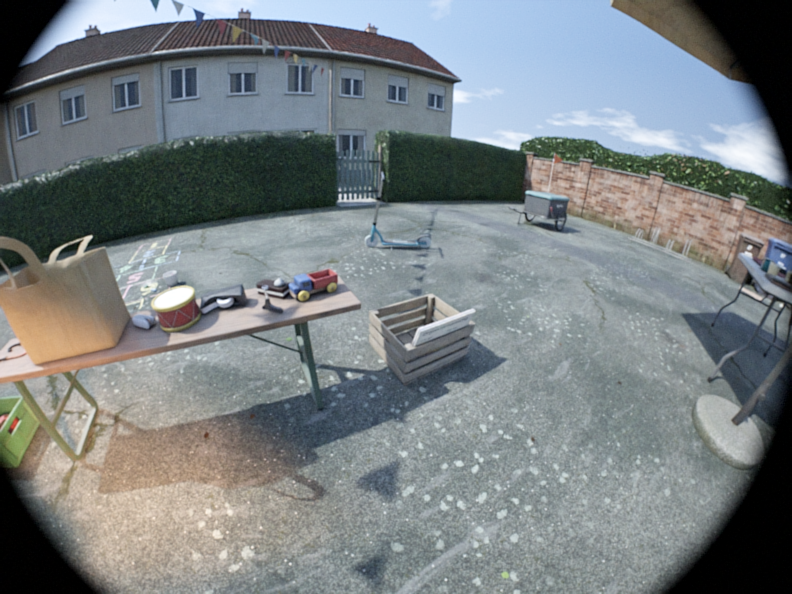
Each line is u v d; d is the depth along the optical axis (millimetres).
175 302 671
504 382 1141
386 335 1180
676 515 417
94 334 528
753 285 2391
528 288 2049
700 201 3196
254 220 4076
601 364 1192
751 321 1394
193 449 752
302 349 1034
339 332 1487
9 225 2040
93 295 506
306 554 509
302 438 873
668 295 1970
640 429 782
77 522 358
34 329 410
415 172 5595
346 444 865
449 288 2017
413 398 1074
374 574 472
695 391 876
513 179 7114
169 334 662
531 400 1030
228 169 3900
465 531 576
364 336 1462
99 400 820
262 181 4258
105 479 532
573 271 2442
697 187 3393
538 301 1851
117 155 2897
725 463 478
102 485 508
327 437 887
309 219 4062
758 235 2192
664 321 1538
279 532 557
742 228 2480
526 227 4180
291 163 4375
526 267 2478
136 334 640
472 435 896
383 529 593
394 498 685
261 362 1226
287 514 612
